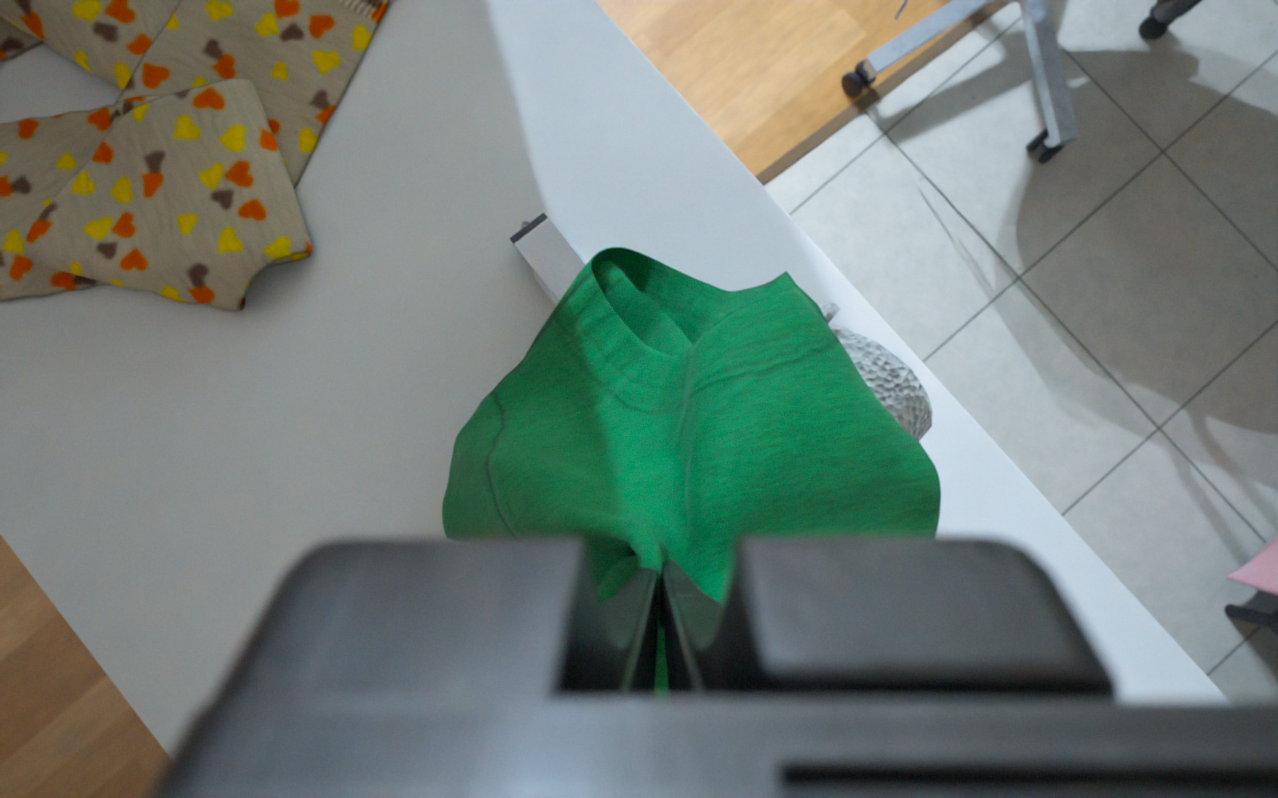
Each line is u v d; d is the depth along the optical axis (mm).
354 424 236
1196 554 1000
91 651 231
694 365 175
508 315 238
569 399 207
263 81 243
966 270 1039
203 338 239
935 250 1043
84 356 239
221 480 235
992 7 1071
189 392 237
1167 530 1004
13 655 1010
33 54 248
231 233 225
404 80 246
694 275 238
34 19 234
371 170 243
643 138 243
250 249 225
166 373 238
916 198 1050
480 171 243
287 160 241
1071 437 1017
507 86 245
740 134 1062
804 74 1068
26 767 997
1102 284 1035
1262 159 1048
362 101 245
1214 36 1065
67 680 1006
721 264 239
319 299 239
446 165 243
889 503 159
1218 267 1035
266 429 236
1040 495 231
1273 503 1005
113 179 232
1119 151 1051
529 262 228
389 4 248
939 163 1054
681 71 1071
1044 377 1024
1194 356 1024
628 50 246
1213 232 1039
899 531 161
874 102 1061
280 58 243
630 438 182
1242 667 986
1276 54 1061
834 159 1056
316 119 241
